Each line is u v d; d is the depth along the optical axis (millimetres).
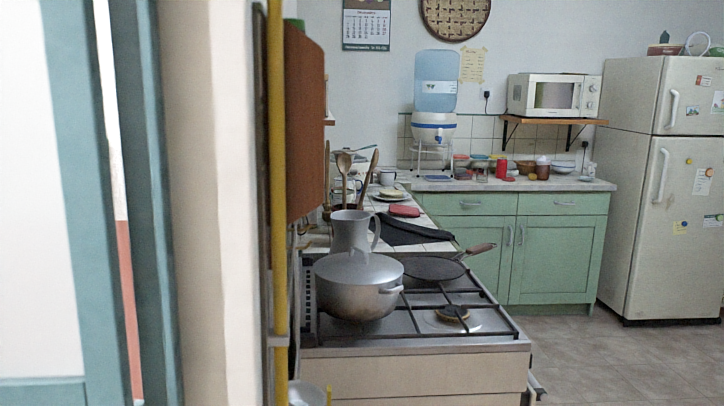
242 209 664
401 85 3306
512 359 1222
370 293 1192
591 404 2417
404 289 1458
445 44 3269
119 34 576
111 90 1645
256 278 706
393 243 1819
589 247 3189
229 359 714
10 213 586
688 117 2831
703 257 3055
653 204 2940
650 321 3169
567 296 3249
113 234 607
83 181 572
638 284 3058
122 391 639
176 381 676
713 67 2775
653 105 2873
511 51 3320
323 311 1305
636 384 2585
